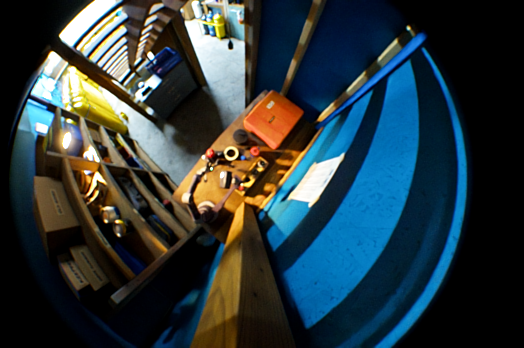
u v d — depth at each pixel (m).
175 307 0.748
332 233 0.270
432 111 0.085
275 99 1.068
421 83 0.111
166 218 1.155
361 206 0.236
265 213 0.926
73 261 0.268
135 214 0.802
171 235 1.113
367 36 0.273
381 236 0.144
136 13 0.287
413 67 0.135
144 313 0.549
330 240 0.259
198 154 2.096
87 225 0.403
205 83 2.170
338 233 0.252
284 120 1.053
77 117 0.841
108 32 0.310
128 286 0.355
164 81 1.477
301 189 0.654
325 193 0.427
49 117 0.663
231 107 2.126
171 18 0.701
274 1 0.394
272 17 0.530
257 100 1.215
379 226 0.160
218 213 1.158
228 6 1.395
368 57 0.380
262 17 0.564
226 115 2.120
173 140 2.121
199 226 1.417
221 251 1.164
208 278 0.800
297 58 0.692
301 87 1.018
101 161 0.859
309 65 0.756
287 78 0.931
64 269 0.187
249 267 0.224
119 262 0.421
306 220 0.420
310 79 0.870
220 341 0.072
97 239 0.404
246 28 0.659
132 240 0.782
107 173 0.839
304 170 0.832
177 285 1.059
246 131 1.200
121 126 1.976
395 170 0.183
